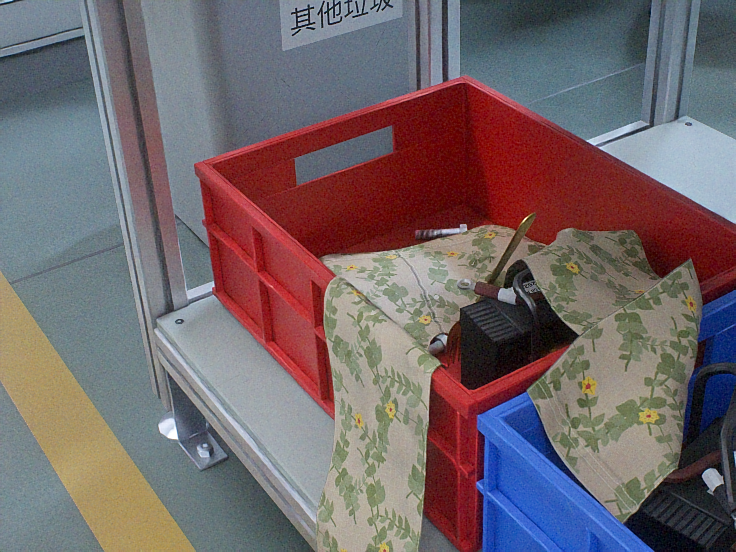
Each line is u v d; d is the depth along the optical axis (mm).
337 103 1354
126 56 956
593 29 2007
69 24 1855
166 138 1445
